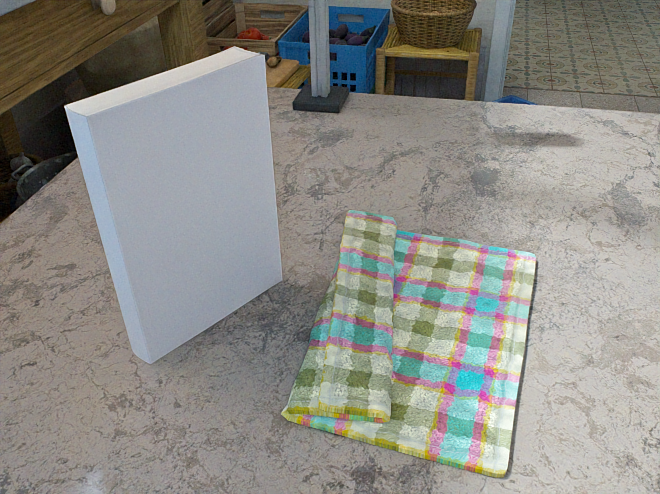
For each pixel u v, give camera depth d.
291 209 0.618
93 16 1.045
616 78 2.739
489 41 2.415
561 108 0.791
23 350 0.470
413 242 0.561
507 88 2.681
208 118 0.406
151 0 1.213
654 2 3.647
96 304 0.510
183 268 0.442
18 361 0.461
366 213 0.579
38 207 0.633
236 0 2.566
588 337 0.466
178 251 0.432
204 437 0.402
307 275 0.533
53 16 0.950
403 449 0.387
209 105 0.403
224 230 0.456
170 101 0.380
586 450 0.387
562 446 0.390
